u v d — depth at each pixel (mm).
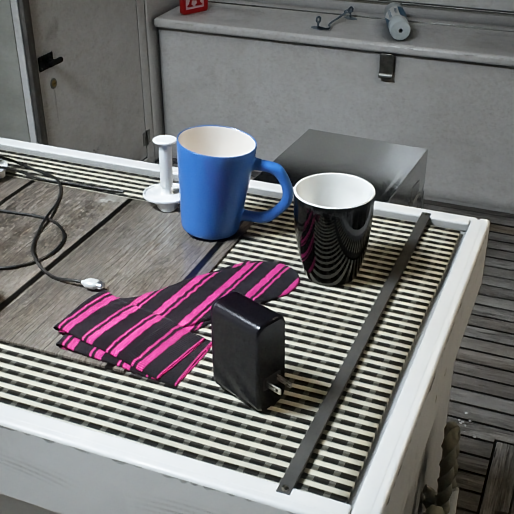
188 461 687
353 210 863
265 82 2722
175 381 781
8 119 2293
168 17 2747
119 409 752
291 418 740
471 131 2544
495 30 2604
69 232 1023
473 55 2417
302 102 2706
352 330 851
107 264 958
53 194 1111
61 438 711
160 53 2820
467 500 1620
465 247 980
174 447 710
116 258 970
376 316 861
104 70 2545
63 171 1179
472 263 951
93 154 1212
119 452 696
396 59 2529
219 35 2707
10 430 728
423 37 2544
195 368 801
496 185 2593
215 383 782
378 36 2555
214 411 749
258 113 2783
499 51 2422
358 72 2591
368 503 648
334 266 898
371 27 2638
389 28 2509
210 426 732
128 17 2617
